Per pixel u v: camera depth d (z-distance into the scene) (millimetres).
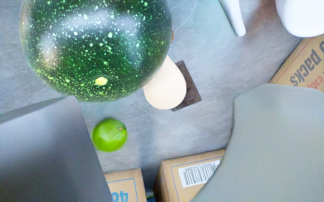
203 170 701
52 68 138
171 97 216
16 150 58
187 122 511
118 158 605
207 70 362
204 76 375
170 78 214
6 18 212
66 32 124
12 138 57
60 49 129
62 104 78
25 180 60
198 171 697
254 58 363
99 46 130
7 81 282
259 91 56
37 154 64
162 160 705
